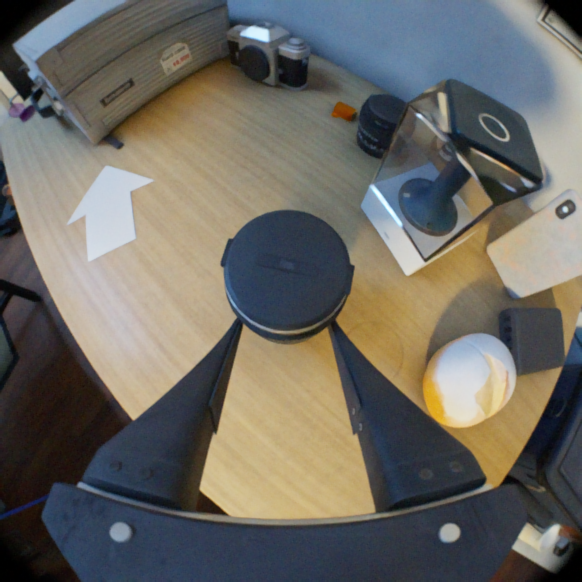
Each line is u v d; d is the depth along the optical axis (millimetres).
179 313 253
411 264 246
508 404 234
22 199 289
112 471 60
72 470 860
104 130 297
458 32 188
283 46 268
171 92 333
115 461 63
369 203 262
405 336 252
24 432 878
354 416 103
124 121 319
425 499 60
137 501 58
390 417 89
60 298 253
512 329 232
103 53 203
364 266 268
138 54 243
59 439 893
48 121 334
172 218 277
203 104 323
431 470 65
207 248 269
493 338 209
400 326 254
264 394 237
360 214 282
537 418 228
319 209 282
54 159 306
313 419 233
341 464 222
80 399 950
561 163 212
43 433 891
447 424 203
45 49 140
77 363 989
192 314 253
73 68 188
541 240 192
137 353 243
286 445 226
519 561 711
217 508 869
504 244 242
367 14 243
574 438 210
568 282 271
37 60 139
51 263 263
